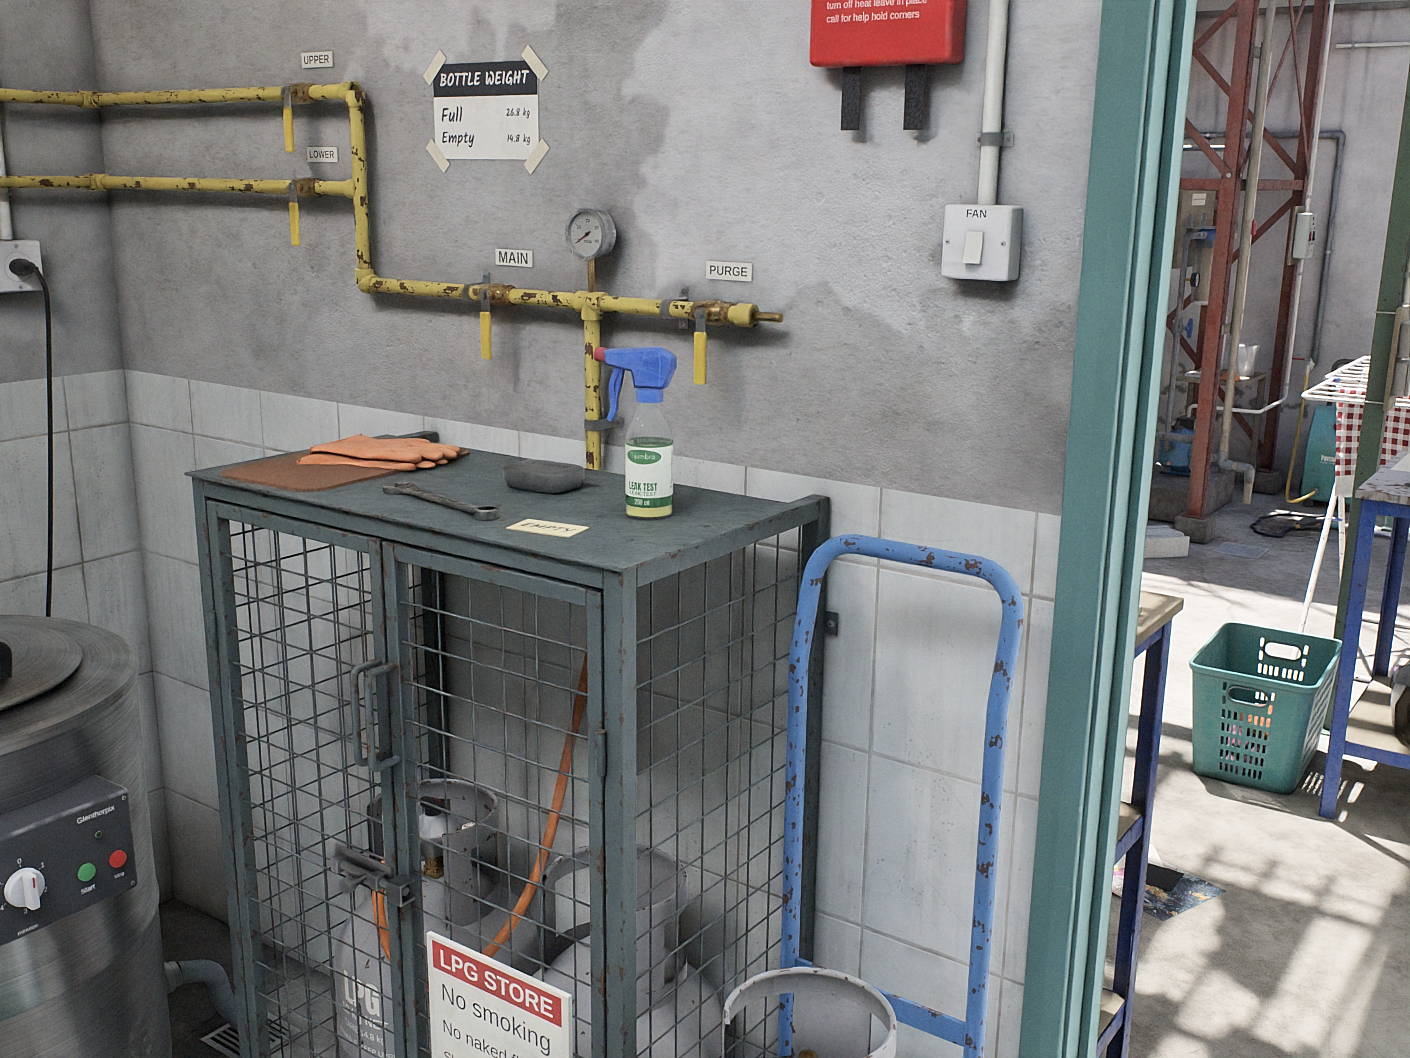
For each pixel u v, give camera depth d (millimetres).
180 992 2523
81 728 1765
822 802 1828
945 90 1532
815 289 1679
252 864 1915
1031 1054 1701
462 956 1659
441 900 1960
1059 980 1661
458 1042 1697
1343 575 3676
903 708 1725
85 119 2437
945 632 1669
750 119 1684
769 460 1768
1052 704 1590
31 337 2418
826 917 1863
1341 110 6243
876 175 1602
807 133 1643
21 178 2319
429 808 1985
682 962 1856
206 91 2207
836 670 1773
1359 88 6183
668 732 1962
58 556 2523
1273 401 6581
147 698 2723
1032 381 1541
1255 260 6583
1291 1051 2394
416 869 1704
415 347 2106
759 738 1869
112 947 1858
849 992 1577
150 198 2419
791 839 1658
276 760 2537
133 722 1903
